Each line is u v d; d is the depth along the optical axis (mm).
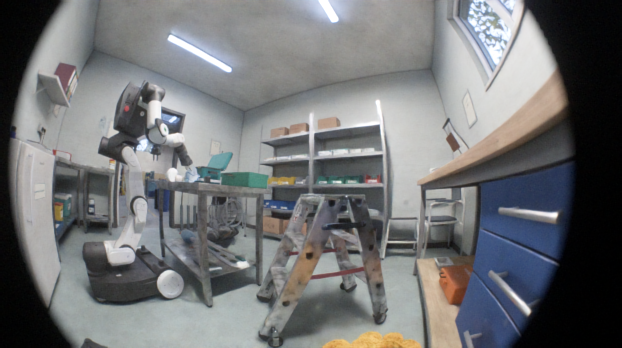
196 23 1420
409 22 1234
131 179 785
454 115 1451
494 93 547
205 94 3144
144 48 1528
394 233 2009
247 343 521
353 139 2548
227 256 1248
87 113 1180
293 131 2755
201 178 1480
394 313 683
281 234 2590
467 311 166
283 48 2057
